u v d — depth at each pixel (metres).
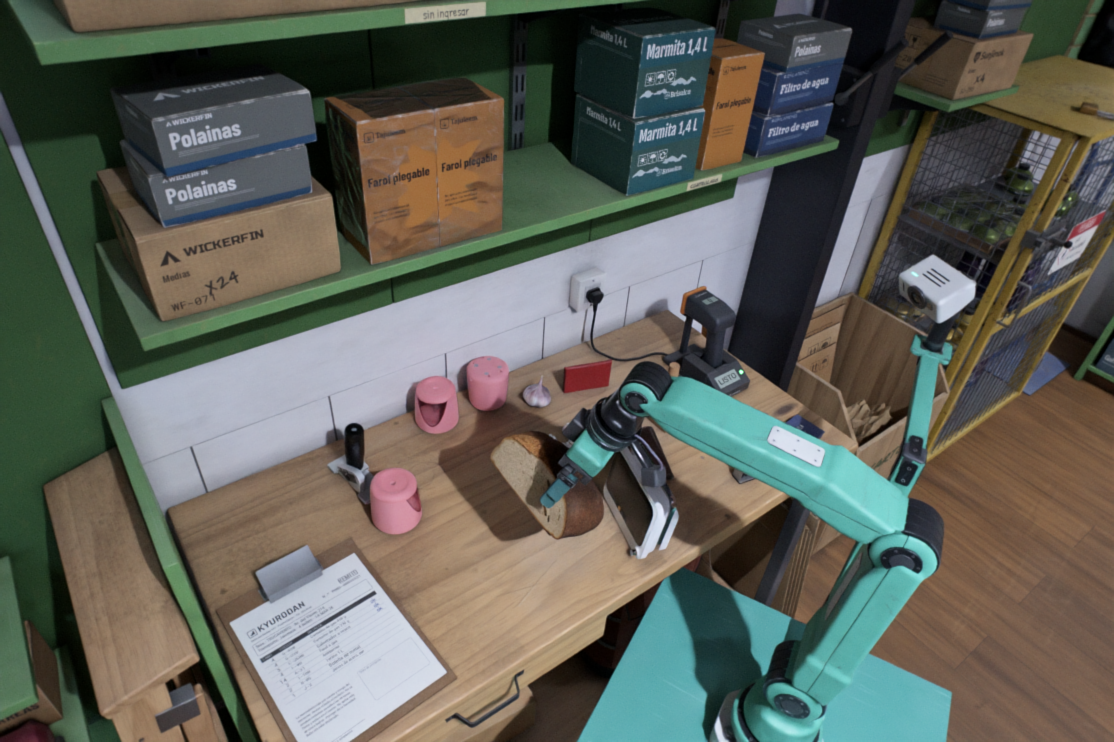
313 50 1.003
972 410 2.631
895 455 2.276
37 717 1.134
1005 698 1.987
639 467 1.263
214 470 1.297
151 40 0.631
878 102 1.585
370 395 1.426
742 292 2.056
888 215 2.295
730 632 1.341
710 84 1.180
